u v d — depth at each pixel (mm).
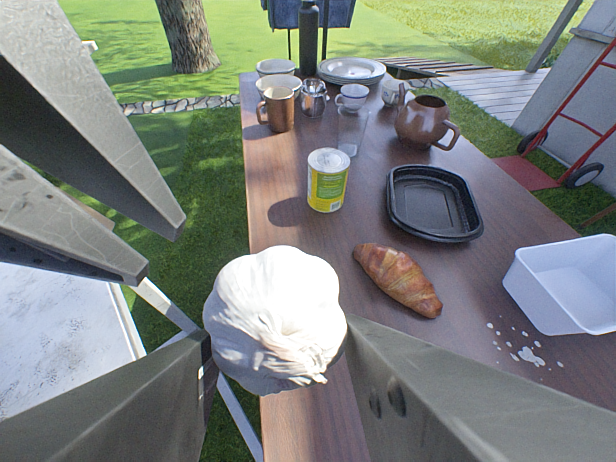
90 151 58
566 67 1707
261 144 651
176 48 4310
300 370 58
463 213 479
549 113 1846
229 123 2201
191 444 66
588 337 334
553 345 328
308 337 69
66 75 52
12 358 290
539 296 323
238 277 74
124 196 69
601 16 1504
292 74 890
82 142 56
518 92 2646
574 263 400
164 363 59
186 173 1724
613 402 287
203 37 4319
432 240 442
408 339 63
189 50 4321
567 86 1717
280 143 654
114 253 59
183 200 1535
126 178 62
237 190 1611
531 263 375
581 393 293
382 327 76
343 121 733
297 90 762
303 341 62
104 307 330
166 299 672
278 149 636
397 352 55
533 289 329
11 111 56
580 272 398
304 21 848
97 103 57
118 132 61
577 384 299
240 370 67
